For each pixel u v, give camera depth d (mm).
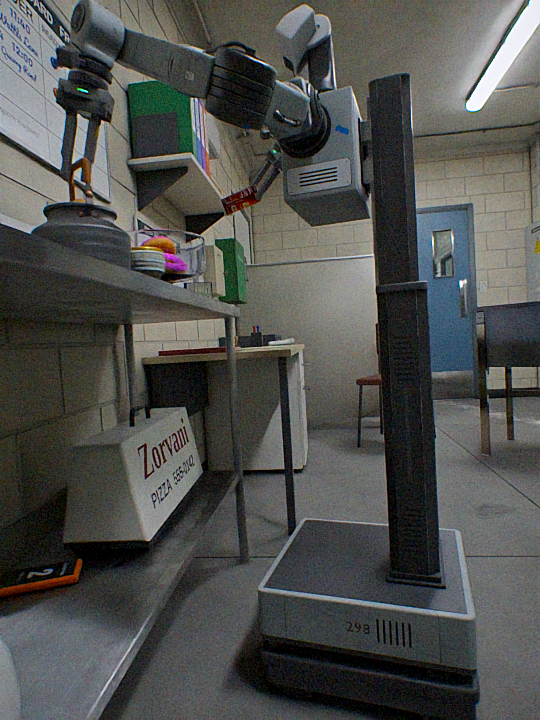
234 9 2564
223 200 1375
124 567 921
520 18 2714
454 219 4799
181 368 2135
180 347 2274
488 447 2687
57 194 1263
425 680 852
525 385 4797
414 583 932
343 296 3621
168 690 1005
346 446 3125
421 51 3053
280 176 4986
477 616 1196
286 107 714
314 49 1016
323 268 3628
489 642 1095
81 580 879
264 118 658
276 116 687
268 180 1335
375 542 1136
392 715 903
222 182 3551
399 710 914
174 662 1092
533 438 3029
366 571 999
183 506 1250
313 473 2548
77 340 1323
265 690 987
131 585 849
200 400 2427
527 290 4584
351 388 3651
